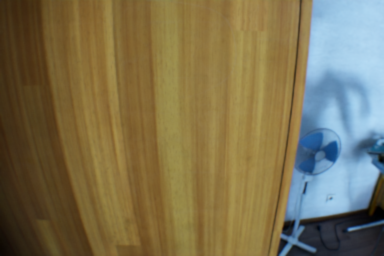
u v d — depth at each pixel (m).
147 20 0.270
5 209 0.328
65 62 0.273
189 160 0.330
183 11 0.272
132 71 0.286
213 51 0.289
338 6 1.778
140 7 0.265
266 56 0.298
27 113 0.286
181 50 0.285
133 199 0.341
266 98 0.314
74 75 0.279
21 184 0.317
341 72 1.950
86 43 0.270
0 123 0.285
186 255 0.388
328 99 2.012
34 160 0.307
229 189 0.352
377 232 2.214
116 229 0.357
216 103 0.309
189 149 0.325
